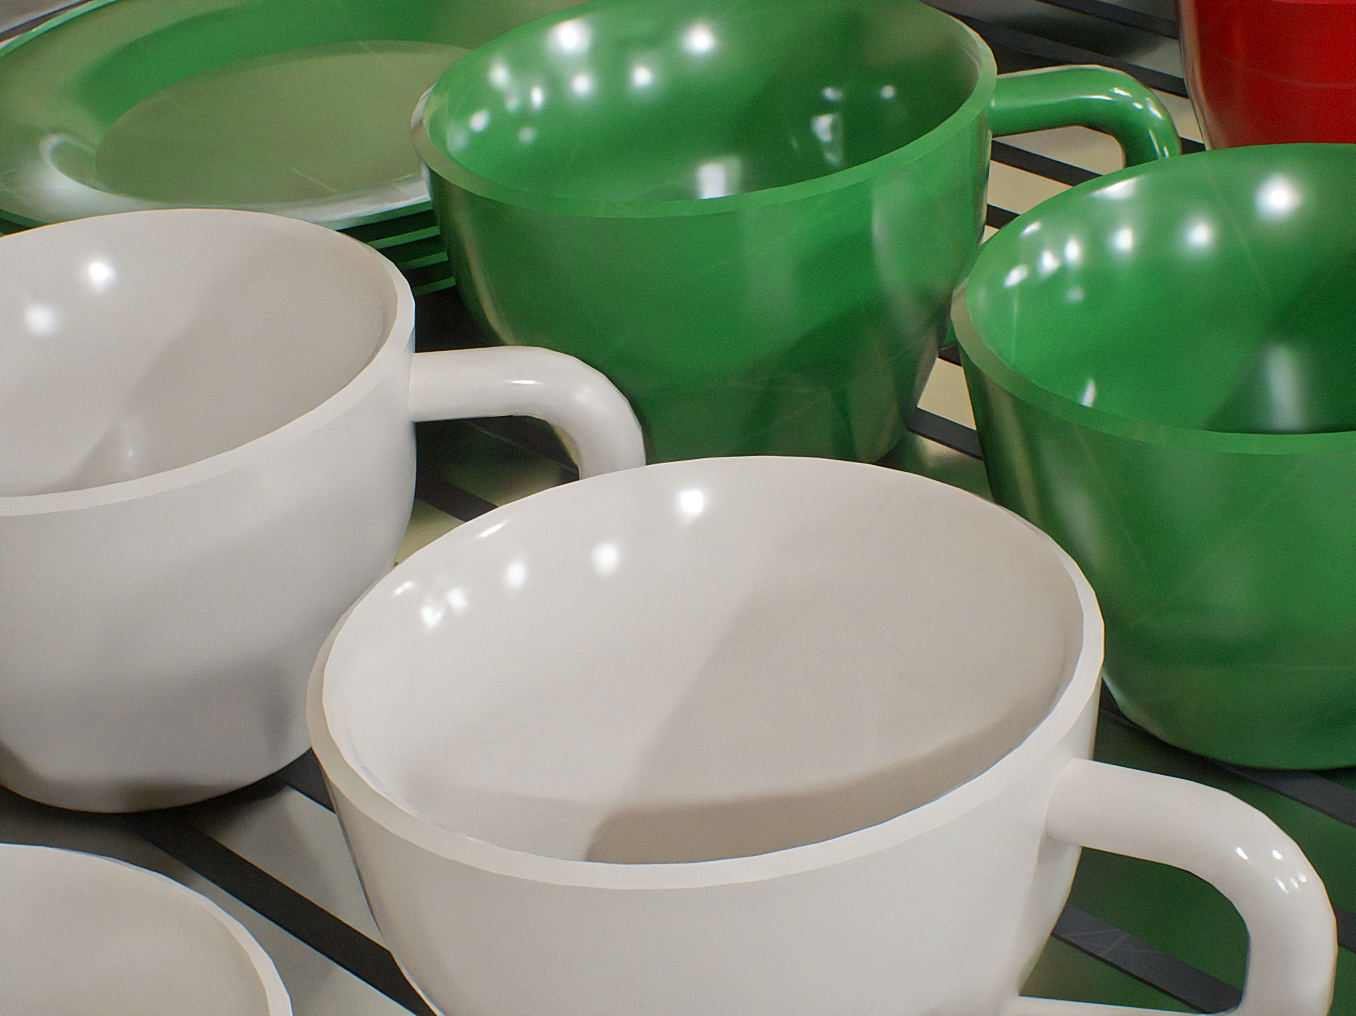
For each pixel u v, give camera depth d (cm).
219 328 54.3
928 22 57.7
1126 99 56.6
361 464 48.5
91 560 46.6
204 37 70.8
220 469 46.6
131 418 54.9
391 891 39.7
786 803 46.1
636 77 60.2
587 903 37.6
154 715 48.7
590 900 37.6
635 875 37.4
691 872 37.3
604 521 45.1
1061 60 71.6
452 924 39.0
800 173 60.5
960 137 53.8
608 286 53.1
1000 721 43.9
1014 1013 41.4
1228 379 52.7
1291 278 52.2
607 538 45.1
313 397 53.8
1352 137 60.0
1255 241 52.1
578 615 45.3
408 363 49.6
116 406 54.9
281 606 48.3
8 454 54.3
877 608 45.0
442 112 56.7
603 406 49.9
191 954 37.7
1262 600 45.4
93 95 68.8
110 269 54.1
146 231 53.9
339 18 71.2
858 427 55.9
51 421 54.7
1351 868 46.6
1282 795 48.3
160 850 50.0
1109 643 47.9
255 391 54.5
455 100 57.4
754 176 60.8
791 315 53.3
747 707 46.0
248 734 49.9
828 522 44.9
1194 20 60.9
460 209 54.2
